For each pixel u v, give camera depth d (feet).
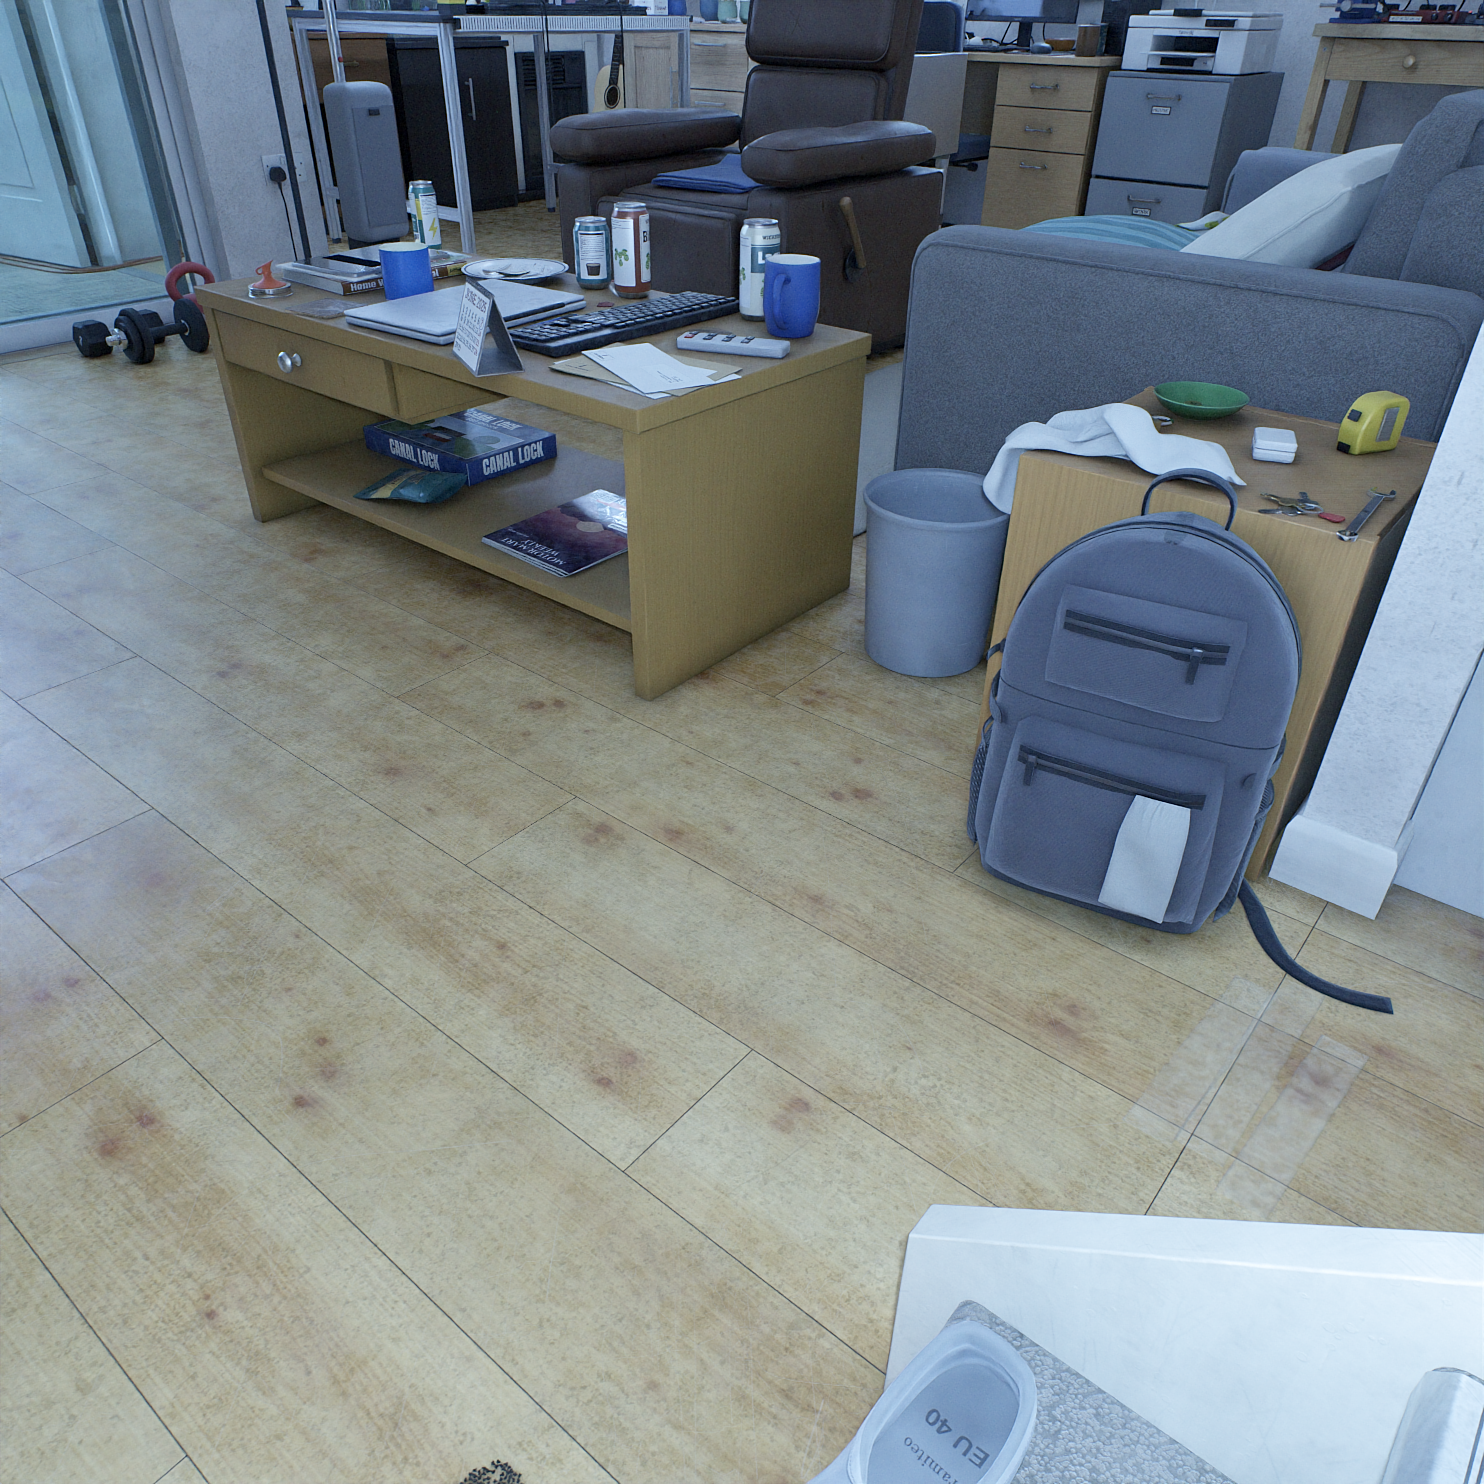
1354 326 4.768
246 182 11.749
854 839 4.759
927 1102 3.626
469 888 4.464
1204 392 4.978
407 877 4.515
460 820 4.831
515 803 4.938
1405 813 4.164
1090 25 13.365
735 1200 3.321
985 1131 3.536
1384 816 4.219
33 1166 3.385
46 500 7.782
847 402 6.056
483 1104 3.596
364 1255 3.161
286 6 14.990
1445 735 4.163
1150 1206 3.325
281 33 11.484
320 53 15.270
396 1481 2.682
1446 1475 1.528
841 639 6.247
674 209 9.851
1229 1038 3.869
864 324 10.573
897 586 5.659
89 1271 3.110
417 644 6.133
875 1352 2.953
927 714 5.602
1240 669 3.628
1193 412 4.728
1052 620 3.858
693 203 9.988
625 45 17.878
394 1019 3.889
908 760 5.260
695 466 5.270
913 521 5.393
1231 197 8.927
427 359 5.585
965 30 15.013
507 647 6.118
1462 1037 3.887
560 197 10.665
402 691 5.717
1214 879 4.081
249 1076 3.676
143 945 4.173
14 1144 3.448
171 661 5.940
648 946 4.206
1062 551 3.990
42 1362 2.902
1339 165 5.338
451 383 6.169
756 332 5.970
